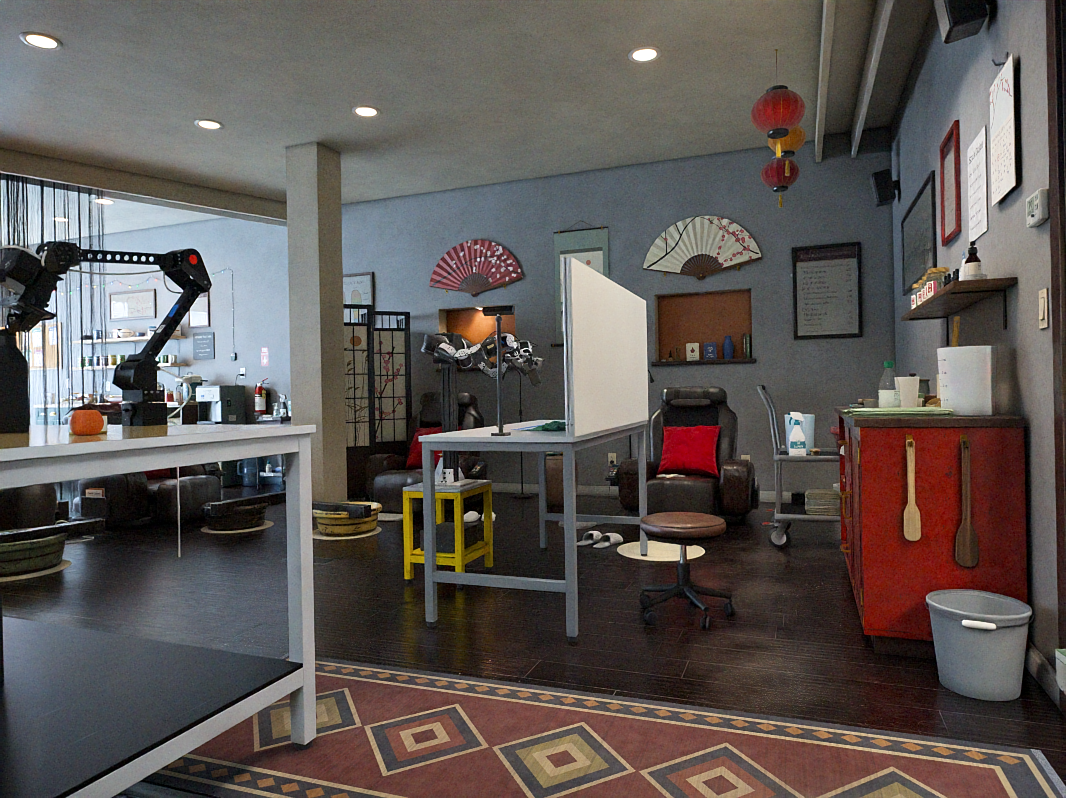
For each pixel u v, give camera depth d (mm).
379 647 2584
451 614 2953
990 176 2642
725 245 5808
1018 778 1641
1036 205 2051
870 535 2411
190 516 5207
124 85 4358
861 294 5457
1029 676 2217
